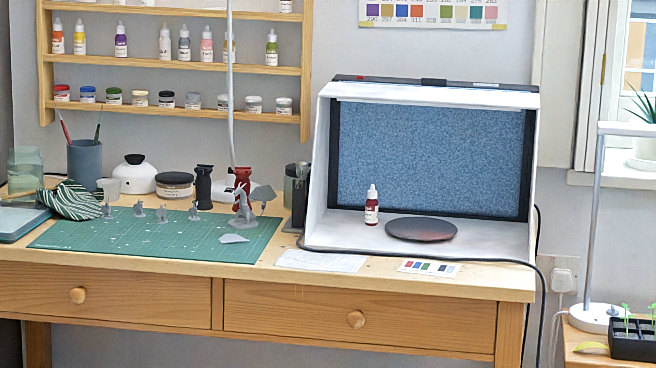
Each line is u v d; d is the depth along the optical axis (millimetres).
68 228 2317
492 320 2122
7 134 2667
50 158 2703
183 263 2162
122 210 2442
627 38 2678
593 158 2466
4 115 2645
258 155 2625
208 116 2557
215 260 2161
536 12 2433
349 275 2119
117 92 2595
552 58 2458
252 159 2629
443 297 2125
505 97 2306
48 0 2590
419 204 2458
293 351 2728
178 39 2587
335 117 2432
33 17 2626
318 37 2539
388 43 2519
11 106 2678
